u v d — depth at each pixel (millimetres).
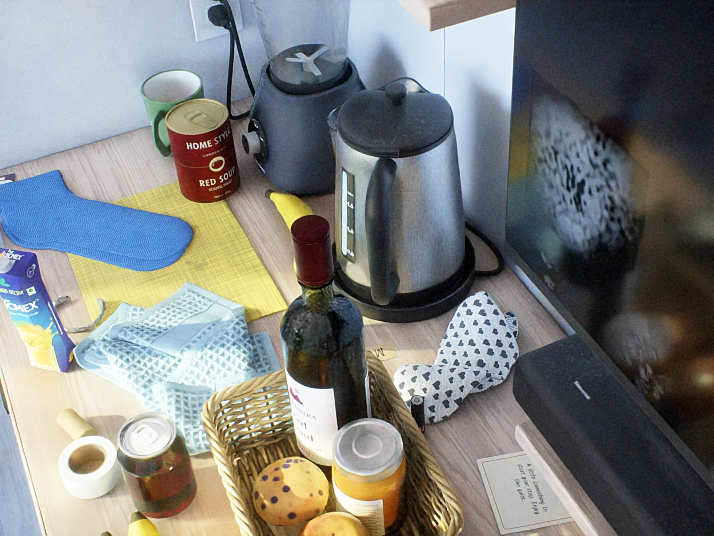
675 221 633
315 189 1366
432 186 1105
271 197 1359
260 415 1053
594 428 859
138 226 1344
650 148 632
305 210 1308
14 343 1212
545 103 734
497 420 1090
